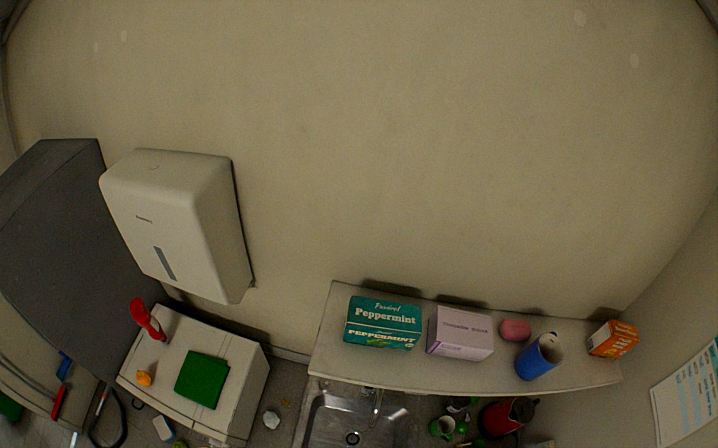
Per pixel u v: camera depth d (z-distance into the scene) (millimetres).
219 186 406
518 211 416
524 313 606
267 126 383
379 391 648
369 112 351
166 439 598
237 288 553
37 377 531
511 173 374
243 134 396
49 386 620
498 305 594
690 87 148
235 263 525
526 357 450
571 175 350
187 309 917
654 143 256
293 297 687
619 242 409
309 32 283
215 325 953
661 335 370
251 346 766
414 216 459
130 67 307
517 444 781
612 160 309
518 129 326
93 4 185
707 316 211
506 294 563
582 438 508
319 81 329
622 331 440
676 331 316
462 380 460
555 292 539
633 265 440
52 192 304
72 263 393
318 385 946
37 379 524
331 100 346
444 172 395
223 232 452
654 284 450
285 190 461
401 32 272
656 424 245
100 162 450
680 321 311
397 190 430
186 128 395
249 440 725
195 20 264
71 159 346
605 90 244
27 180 258
